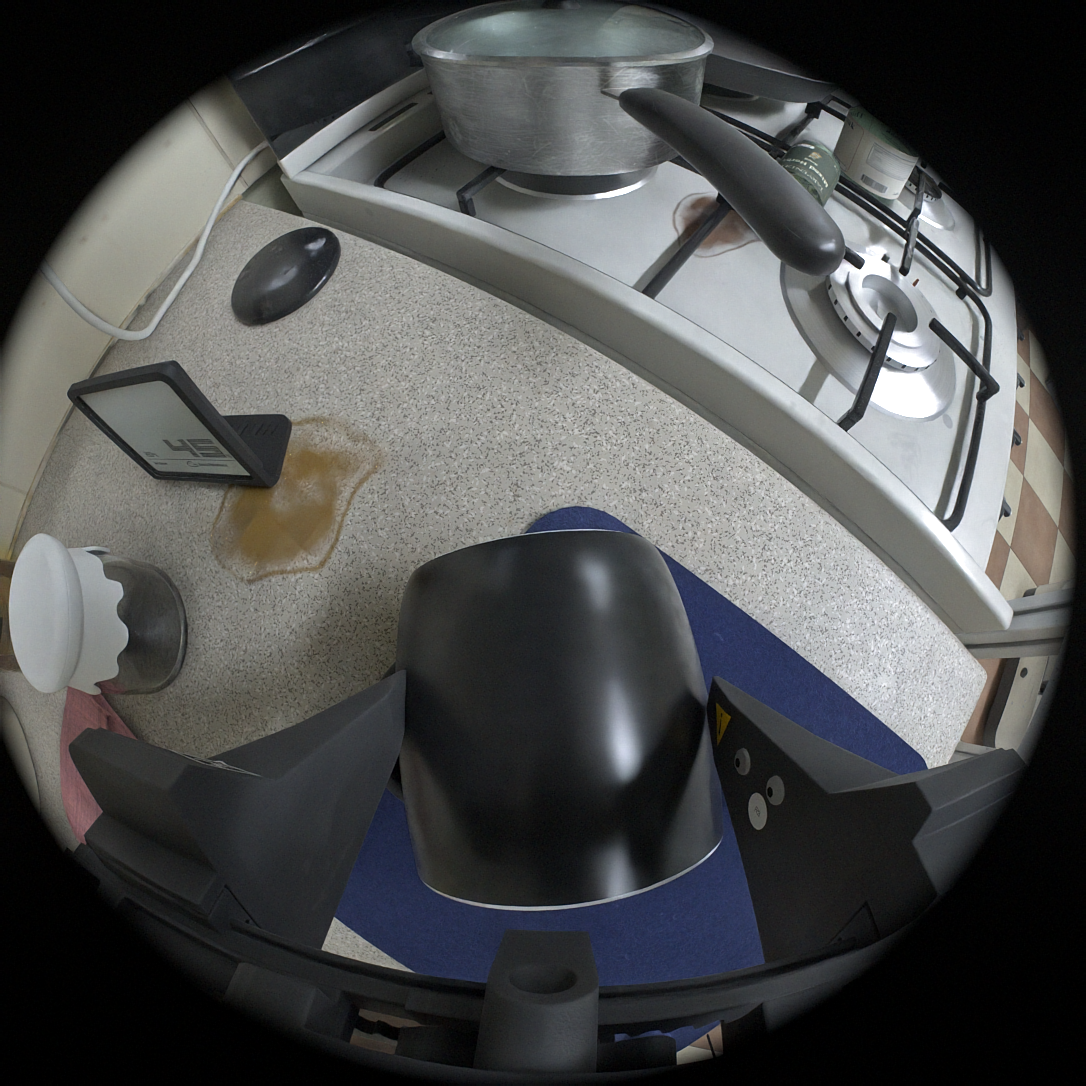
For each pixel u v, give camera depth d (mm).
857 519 223
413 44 169
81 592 140
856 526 231
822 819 61
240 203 273
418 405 218
